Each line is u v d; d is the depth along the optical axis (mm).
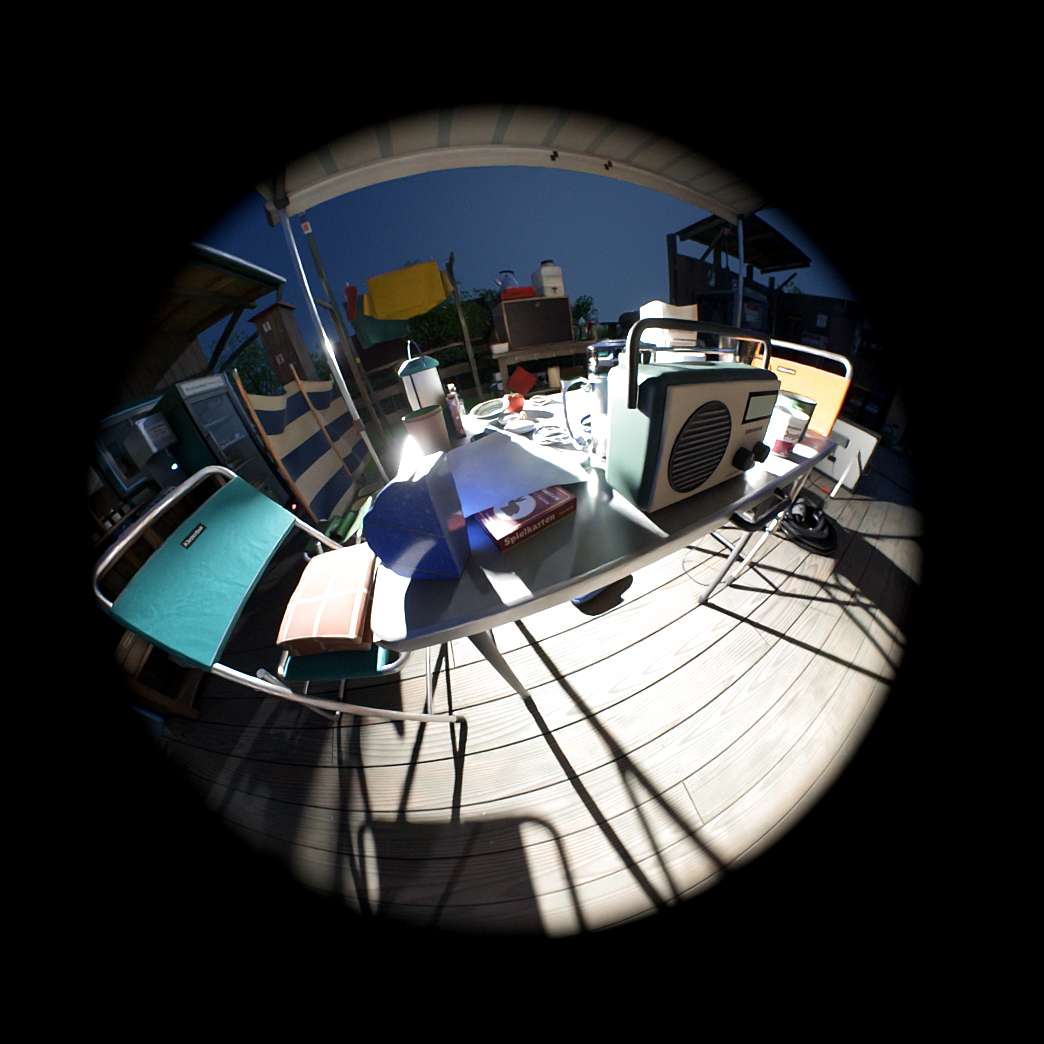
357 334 1446
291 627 391
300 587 485
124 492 563
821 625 464
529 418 507
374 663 380
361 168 315
